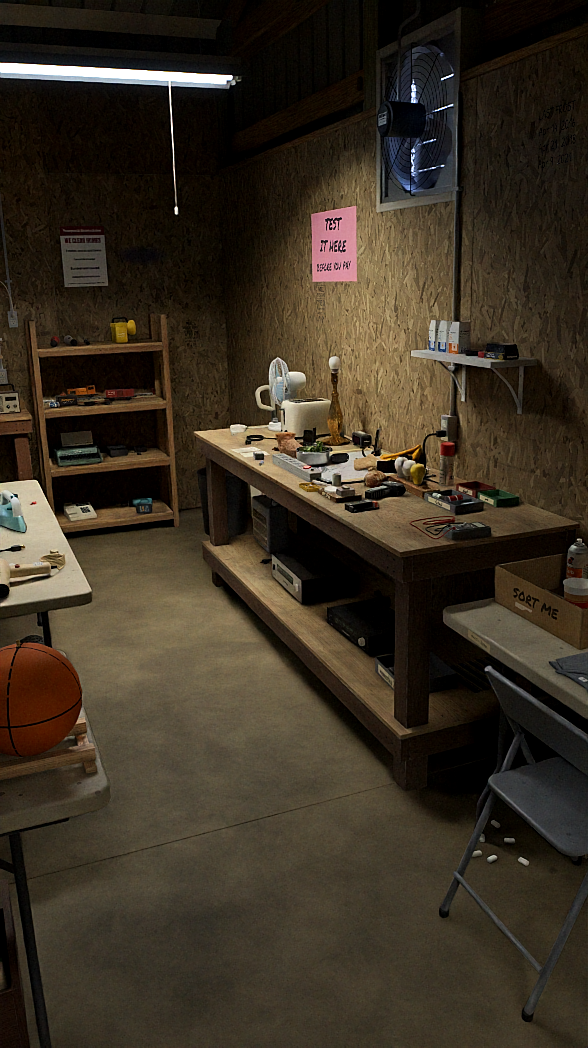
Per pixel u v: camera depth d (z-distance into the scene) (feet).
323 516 10.521
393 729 9.425
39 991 6.263
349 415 14.862
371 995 6.910
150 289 19.867
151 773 10.139
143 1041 6.530
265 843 8.832
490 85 10.040
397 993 6.923
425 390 12.360
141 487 20.988
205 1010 6.804
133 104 18.709
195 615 14.865
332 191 14.353
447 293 11.493
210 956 7.358
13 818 5.428
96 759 6.005
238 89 19.177
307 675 12.536
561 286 9.356
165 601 15.542
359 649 11.436
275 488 12.024
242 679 12.461
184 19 19.070
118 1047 6.481
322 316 15.384
